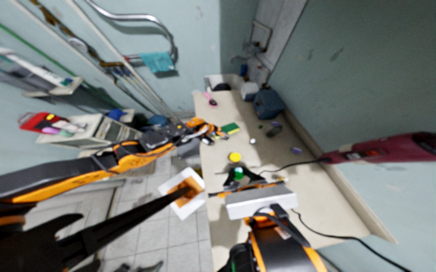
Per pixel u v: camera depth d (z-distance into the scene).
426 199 0.228
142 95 1.075
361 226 0.334
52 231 0.147
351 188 0.355
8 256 0.113
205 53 0.820
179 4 0.568
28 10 0.499
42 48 0.657
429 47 0.192
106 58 0.757
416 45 0.203
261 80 0.754
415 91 0.213
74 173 0.167
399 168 0.254
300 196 0.377
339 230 0.328
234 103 0.648
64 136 0.671
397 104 0.237
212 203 0.362
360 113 0.299
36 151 0.646
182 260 0.846
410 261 0.269
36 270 0.117
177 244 0.895
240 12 0.631
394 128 0.248
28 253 0.122
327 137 0.402
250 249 0.121
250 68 0.879
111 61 0.779
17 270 0.110
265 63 0.665
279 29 0.501
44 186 0.149
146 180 1.169
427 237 0.237
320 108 0.403
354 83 0.297
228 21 0.662
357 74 0.288
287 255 0.086
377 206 0.307
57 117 0.678
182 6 0.576
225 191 0.197
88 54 0.719
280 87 0.591
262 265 0.083
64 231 0.732
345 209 0.358
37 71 0.570
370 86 0.270
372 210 0.319
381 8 0.230
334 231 0.326
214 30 0.694
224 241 0.311
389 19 0.224
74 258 0.154
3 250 0.113
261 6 0.587
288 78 0.522
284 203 0.110
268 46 0.603
